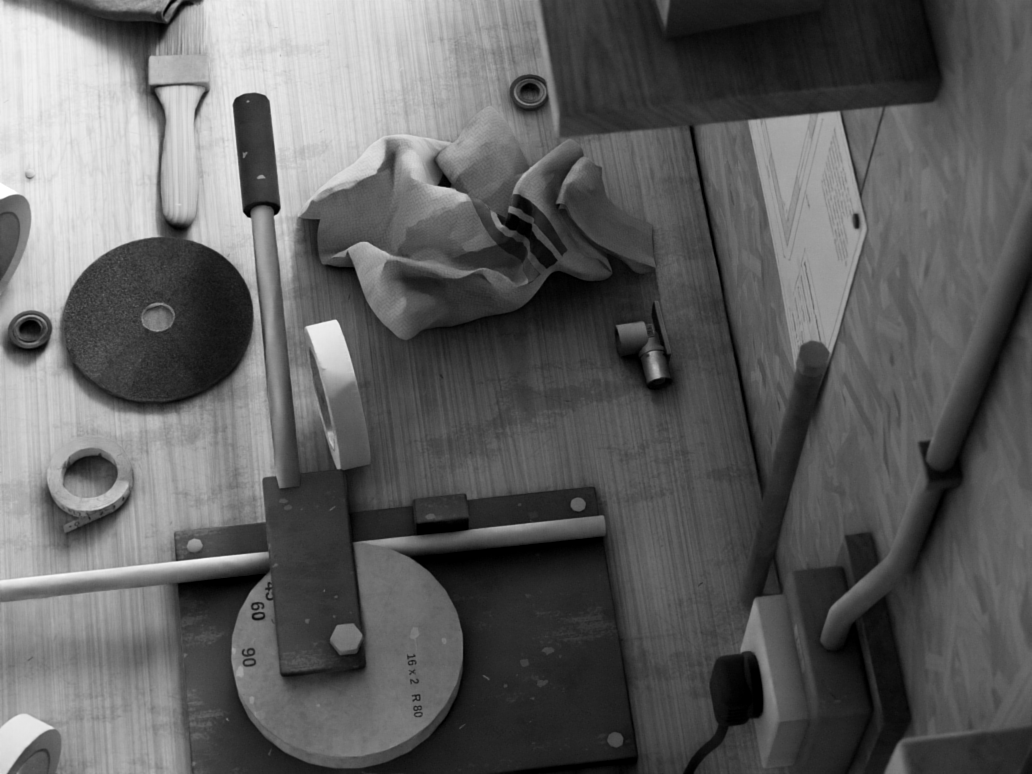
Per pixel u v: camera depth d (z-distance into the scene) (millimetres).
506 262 1978
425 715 1812
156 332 1992
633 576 1908
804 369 1462
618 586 1904
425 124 2098
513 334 2005
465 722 1837
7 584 1860
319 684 1822
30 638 1873
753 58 1303
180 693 1855
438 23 2147
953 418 1293
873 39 1310
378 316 1940
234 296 2009
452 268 1954
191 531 1904
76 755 1831
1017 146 1182
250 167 1975
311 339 1877
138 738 1838
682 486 1945
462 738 1831
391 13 2151
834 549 1702
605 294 2024
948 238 1323
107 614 1884
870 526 1583
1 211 1943
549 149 2089
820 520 1739
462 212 1966
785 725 1563
